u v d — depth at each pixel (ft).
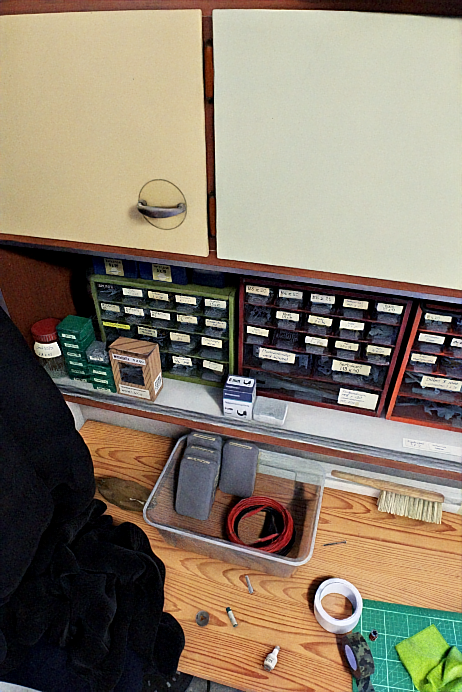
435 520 3.661
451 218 1.580
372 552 3.546
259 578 3.386
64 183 1.899
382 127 1.468
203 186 1.752
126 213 1.910
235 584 3.349
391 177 1.554
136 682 2.748
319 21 1.337
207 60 1.472
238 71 1.479
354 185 1.603
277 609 3.203
